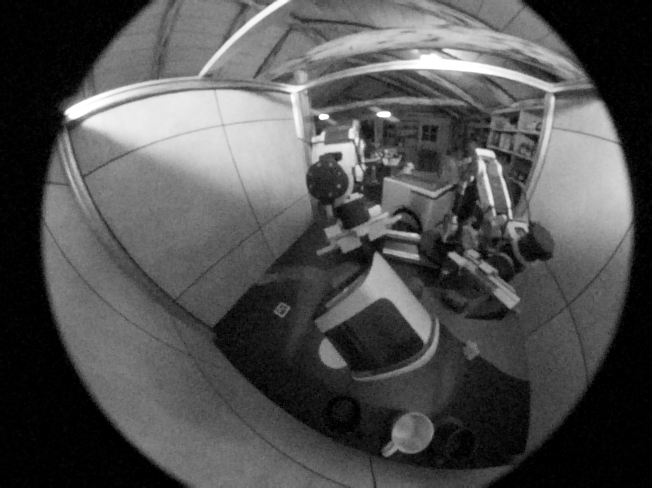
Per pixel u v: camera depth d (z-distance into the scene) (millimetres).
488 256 263
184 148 293
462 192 425
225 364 309
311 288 590
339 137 263
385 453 127
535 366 162
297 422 218
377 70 395
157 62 572
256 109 458
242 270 565
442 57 1044
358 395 281
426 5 387
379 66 384
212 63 203
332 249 316
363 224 292
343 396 255
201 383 148
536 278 293
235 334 432
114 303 95
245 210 539
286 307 524
